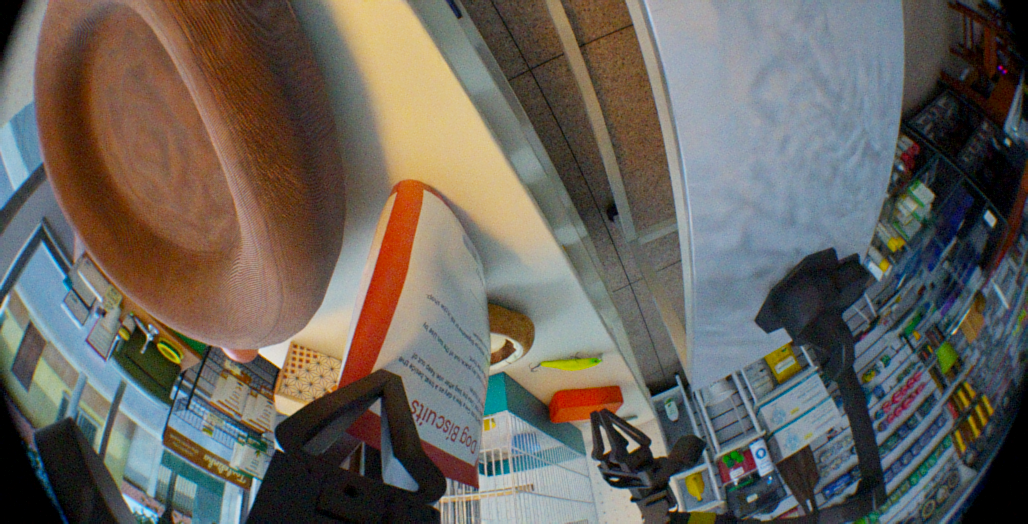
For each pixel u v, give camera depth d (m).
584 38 0.880
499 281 0.354
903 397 1.084
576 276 0.363
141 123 0.157
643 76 0.954
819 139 0.310
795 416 1.394
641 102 1.005
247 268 0.200
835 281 0.461
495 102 0.533
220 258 0.244
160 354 0.814
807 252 0.434
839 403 1.459
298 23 0.165
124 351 0.637
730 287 0.451
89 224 0.150
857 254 0.463
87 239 0.149
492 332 0.332
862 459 0.230
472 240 0.320
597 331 0.424
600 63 0.926
